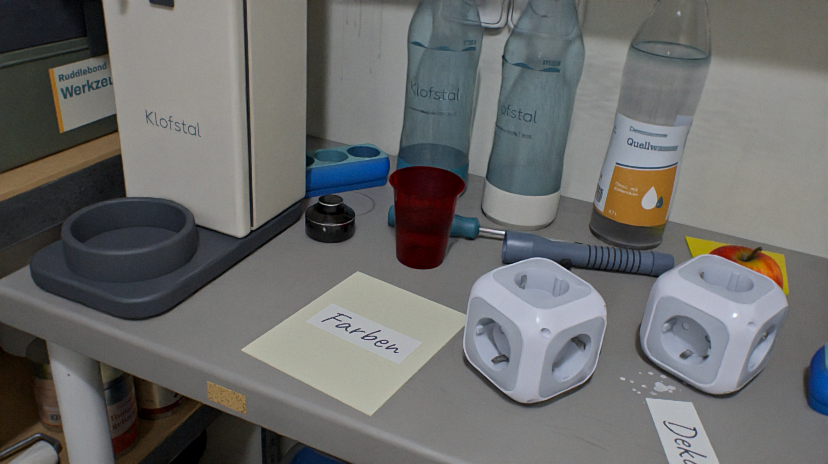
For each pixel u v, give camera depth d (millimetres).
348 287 628
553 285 523
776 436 501
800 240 760
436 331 579
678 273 532
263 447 1246
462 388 520
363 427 479
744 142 744
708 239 773
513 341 481
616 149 705
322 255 677
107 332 552
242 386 511
